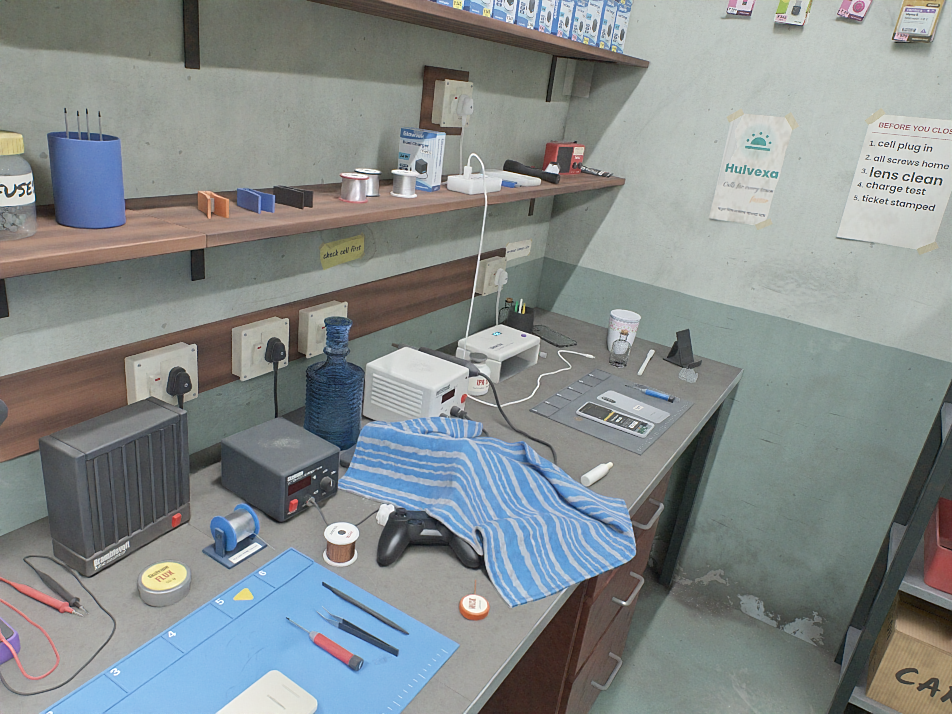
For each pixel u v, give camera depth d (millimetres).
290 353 1353
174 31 973
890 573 1620
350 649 863
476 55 1599
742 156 1854
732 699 1865
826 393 1895
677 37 1865
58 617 857
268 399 1360
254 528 1002
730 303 1971
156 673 793
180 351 1093
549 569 1043
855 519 1940
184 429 993
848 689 1746
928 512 1544
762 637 2101
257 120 1138
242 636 861
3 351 908
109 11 892
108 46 904
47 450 874
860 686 1777
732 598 2203
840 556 1988
